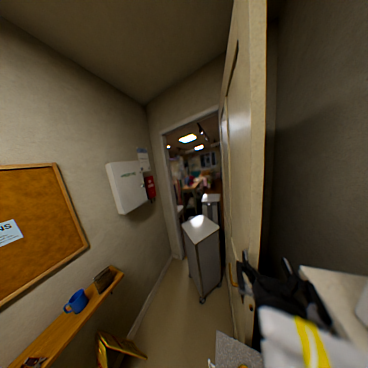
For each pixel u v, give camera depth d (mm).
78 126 727
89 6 492
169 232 1882
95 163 832
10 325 436
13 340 439
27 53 509
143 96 1243
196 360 862
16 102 478
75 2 467
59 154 629
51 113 597
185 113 1211
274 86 818
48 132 584
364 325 119
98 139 859
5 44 447
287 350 92
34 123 533
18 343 451
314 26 454
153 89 1173
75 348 643
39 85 551
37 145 543
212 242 1160
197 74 1047
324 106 442
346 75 352
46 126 576
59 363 570
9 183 451
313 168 522
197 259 1074
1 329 414
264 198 1069
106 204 906
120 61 791
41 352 447
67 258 630
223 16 659
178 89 1173
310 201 552
